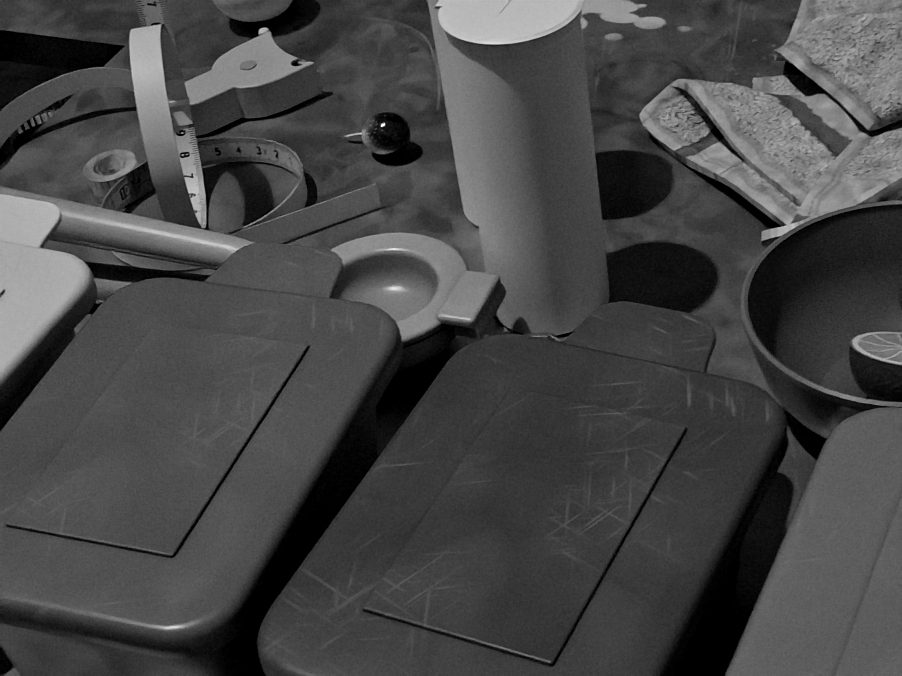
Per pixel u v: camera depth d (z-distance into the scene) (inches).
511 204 27.26
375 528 21.67
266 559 21.62
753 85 32.85
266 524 21.98
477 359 23.80
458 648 20.06
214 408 23.69
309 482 22.50
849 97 30.83
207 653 21.77
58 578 21.77
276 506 22.20
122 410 23.92
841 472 21.31
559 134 26.56
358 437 24.83
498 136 26.53
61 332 25.97
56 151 35.17
